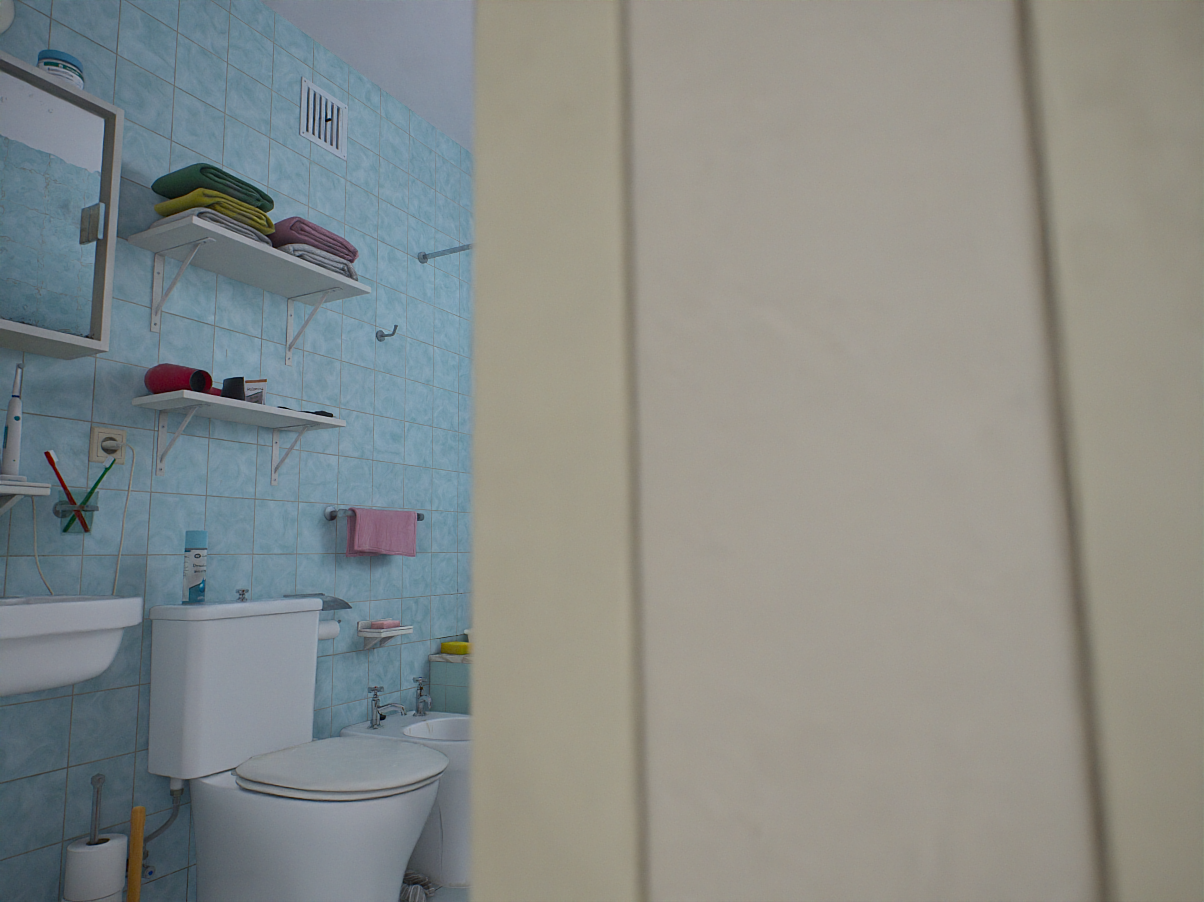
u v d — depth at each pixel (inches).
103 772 69.93
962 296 9.15
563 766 10.35
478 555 11.34
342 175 101.36
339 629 90.13
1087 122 8.33
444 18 95.21
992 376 8.92
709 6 11.10
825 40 10.26
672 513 10.53
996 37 9.29
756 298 10.31
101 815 69.51
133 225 76.17
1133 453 7.83
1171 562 7.59
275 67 93.02
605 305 10.81
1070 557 8.38
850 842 9.08
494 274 11.75
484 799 10.85
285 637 79.11
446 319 118.19
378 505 102.63
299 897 64.77
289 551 89.56
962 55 9.45
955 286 9.20
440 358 116.23
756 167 10.51
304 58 97.13
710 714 10.00
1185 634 7.48
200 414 79.73
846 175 9.94
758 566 9.92
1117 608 7.75
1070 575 8.36
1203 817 7.27
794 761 9.46
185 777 69.63
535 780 10.52
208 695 71.32
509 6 12.18
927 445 9.16
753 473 10.08
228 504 83.07
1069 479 8.46
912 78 9.69
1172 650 7.51
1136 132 8.11
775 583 9.80
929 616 8.95
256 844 65.84
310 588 91.81
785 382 10.01
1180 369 7.72
